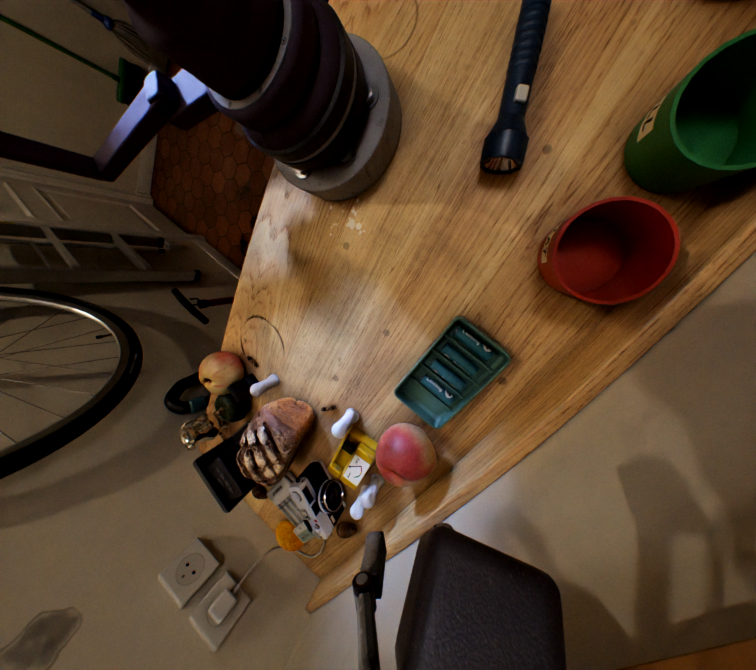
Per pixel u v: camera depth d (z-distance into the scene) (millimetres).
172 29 118
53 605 341
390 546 330
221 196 1617
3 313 654
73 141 1450
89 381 635
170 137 1723
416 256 291
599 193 208
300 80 164
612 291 194
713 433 109
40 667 297
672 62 170
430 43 235
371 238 309
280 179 346
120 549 425
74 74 1300
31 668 294
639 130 172
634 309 191
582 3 183
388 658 205
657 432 134
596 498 142
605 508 134
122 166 300
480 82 226
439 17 227
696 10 159
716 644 73
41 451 425
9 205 1107
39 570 360
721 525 89
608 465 149
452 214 264
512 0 201
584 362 212
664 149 151
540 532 162
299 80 163
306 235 347
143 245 1267
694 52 164
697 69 131
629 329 184
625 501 127
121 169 305
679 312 160
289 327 397
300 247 356
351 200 309
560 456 191
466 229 262
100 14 1248
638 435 143
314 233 341
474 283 270
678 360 148
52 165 263
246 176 1491
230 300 1132
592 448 168
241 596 437
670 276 175
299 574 526
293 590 498
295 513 483
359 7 254
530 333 257
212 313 1154
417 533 304
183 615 398
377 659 88
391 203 289
